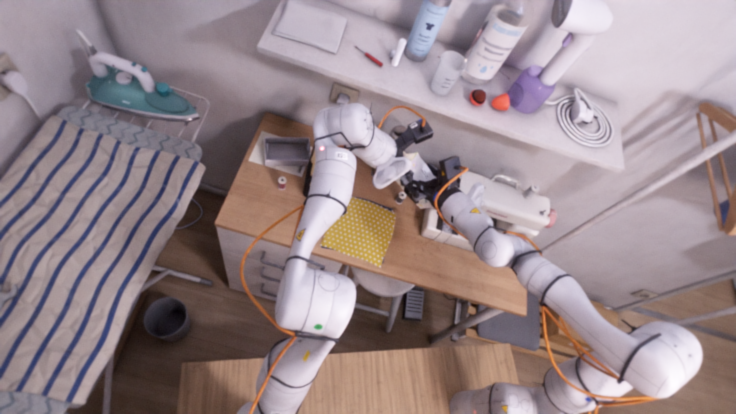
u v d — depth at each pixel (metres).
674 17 0.893
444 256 1.351
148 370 1.670
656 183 1.036
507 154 1.376
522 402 0.953
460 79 1.016
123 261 0.974
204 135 1.670
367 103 1.315
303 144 1.418
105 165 1.071
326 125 0.728
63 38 1.121
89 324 0.901
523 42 1.019
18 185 0.998
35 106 1.097
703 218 1.438
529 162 1.386
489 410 1.002
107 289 0.940
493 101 0.978
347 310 0.592
